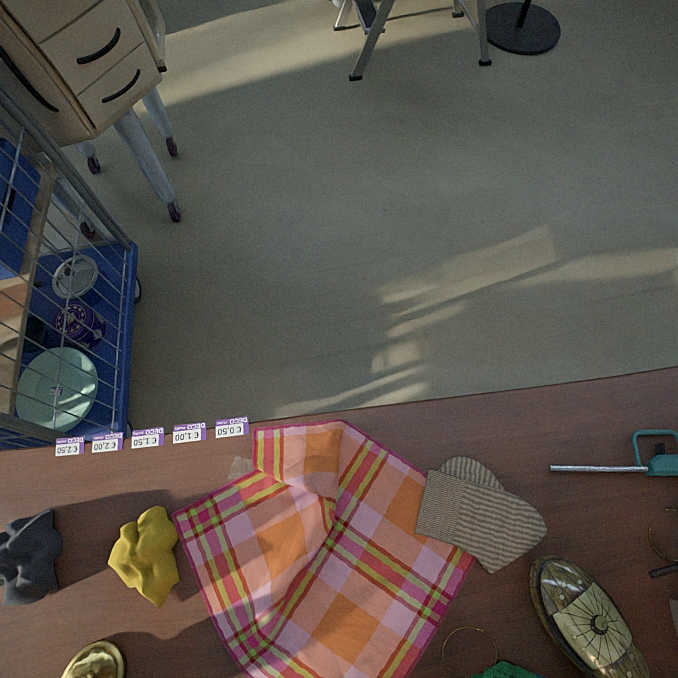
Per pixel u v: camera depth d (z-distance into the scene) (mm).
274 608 435
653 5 2075
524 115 1839
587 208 1653
